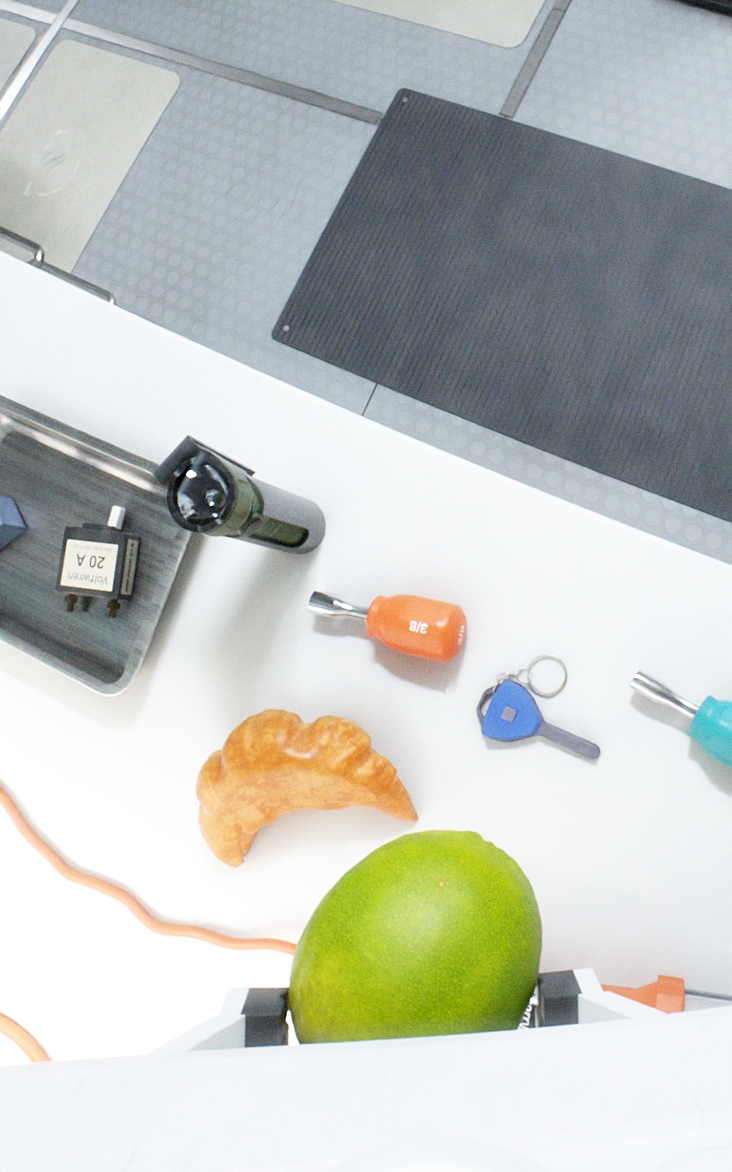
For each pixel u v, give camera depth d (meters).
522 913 0.205
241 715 0.552
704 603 0.554
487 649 0.556
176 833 0.527
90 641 0.572
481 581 0.572
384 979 0.183
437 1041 0.163
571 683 0.544
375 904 0.196
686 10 1.742
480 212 1.623
